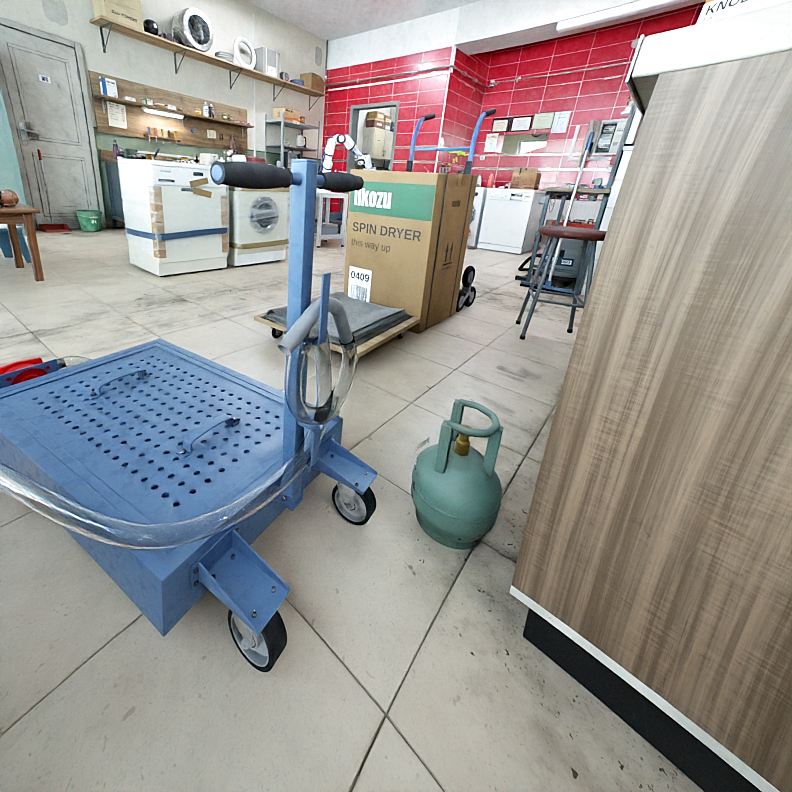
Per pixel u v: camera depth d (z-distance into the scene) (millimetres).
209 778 553
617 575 582
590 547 597
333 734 591
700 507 505
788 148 410
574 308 2254
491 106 6983
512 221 5172
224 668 652
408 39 6262
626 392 527
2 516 905
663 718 608
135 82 5049
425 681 653
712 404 477
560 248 3438
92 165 4900
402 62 6395
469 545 876
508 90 6765
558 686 669
